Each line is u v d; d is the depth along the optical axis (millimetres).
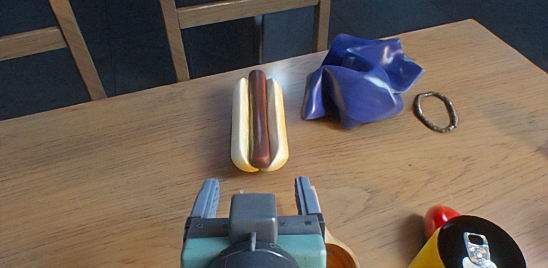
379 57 487
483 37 615
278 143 389
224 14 875
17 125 459
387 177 420
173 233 369
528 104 508
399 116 486
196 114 480
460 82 536
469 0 2187
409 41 602
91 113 476
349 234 372
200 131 460
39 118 468
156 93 504
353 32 1932
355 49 488
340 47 510
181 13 837
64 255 351
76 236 364
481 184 417
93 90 875
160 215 381
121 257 351
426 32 621
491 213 392
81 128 459
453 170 429
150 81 1634
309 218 221
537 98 516
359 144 452
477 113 494
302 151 443
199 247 197
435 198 403
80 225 372
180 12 835
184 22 852
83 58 822
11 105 1514
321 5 944
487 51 589
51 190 398
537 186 417
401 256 358
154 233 368
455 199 403
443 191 409
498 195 408
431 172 426
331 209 391
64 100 1541
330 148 447
